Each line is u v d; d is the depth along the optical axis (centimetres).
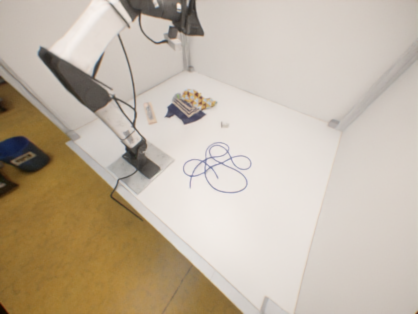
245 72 104.5
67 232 134.9
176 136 84.4
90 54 36.3
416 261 24.7
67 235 133.5
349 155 64.4
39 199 151.9
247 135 86.0
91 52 36.4
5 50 56.8
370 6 60.0
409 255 26.1
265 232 56.3
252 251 52.6
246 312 44.1
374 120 61.8
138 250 127.6
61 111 77.1
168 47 108.5
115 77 89.5
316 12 68.5
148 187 66.0
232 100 105.8
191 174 70.3
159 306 108.3
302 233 56.4
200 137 84.3
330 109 88.7
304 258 51.8
